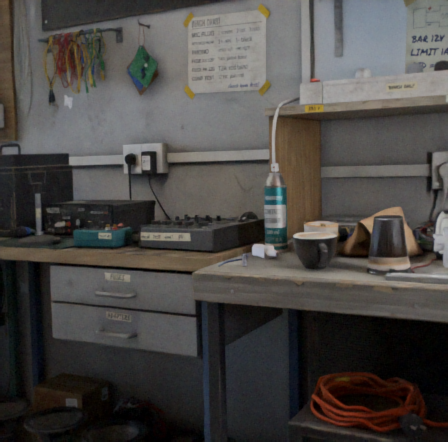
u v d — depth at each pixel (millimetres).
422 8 1884
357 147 2013
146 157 2301
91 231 1841
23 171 2207
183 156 2301
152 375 2451
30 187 2237
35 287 2666
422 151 1919
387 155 1969
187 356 1678
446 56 1861
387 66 1944
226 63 2213
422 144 1917
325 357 1823
